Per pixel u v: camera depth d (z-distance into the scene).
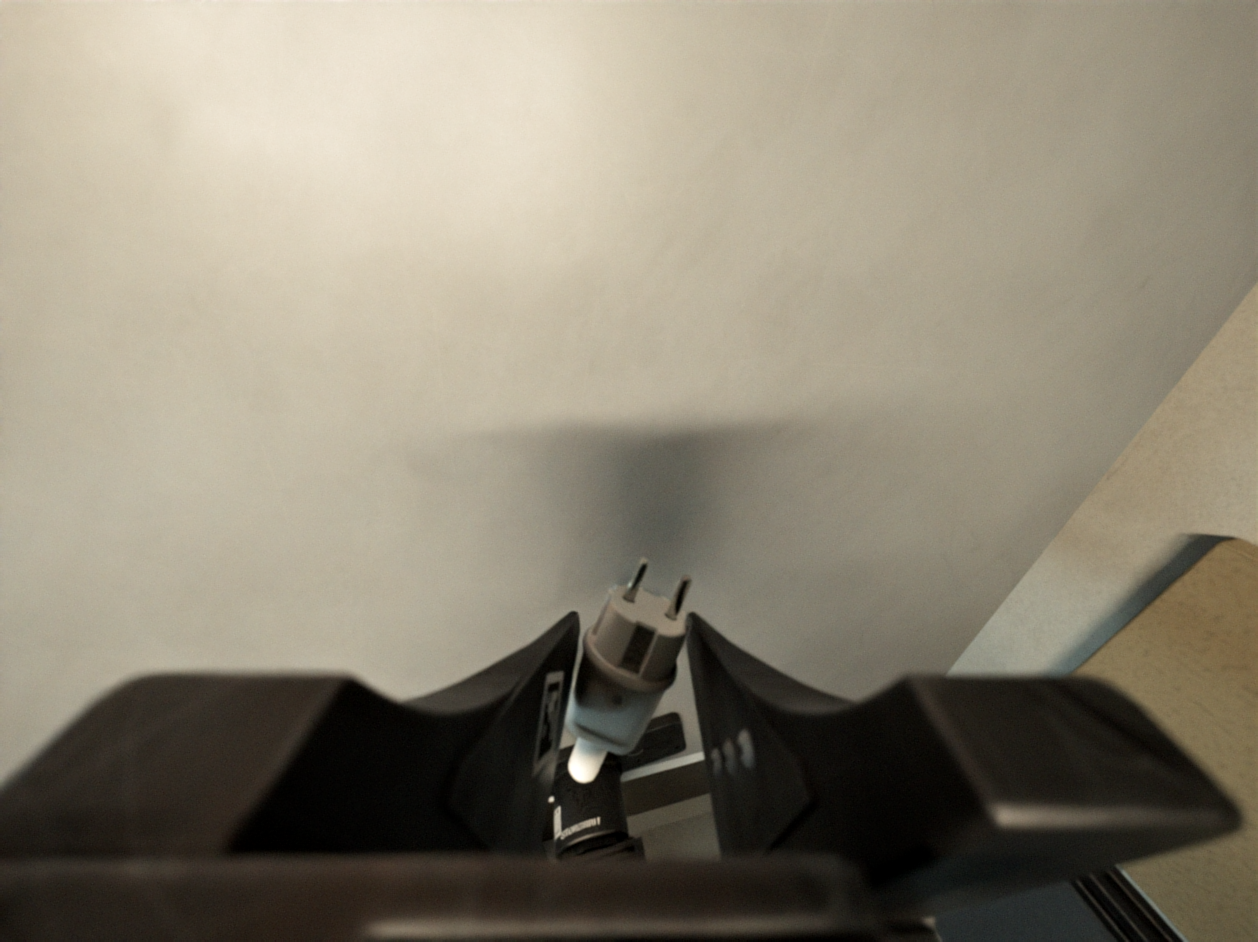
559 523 0.217
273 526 0.180
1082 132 0.167
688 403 0.195
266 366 0.146
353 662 0.239
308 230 0.128
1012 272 0.196
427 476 0.184
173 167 0.114
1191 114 0.173
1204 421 0.582
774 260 0.167
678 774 2.415
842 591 0.323
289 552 0.189
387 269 0.138
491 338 0.158
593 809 0.322
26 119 0.103
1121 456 0.673
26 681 0.195
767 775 0.064
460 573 0.220
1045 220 0.185
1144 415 0.286
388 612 0.224
